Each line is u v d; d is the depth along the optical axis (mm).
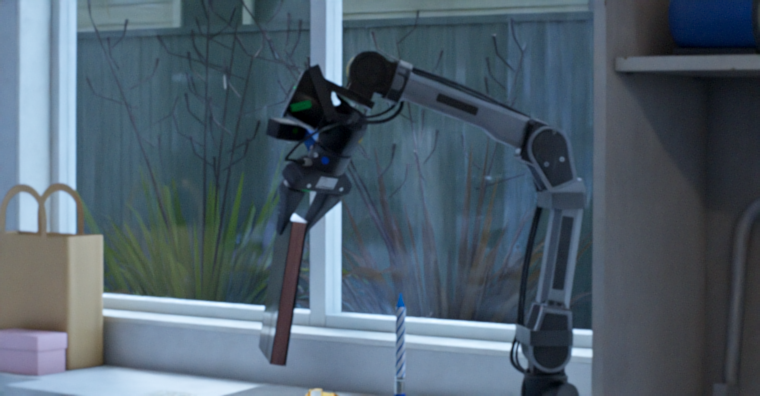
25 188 3325
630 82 2456
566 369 2804
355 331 3120
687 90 2599
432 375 2949
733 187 2634
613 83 2417
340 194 2644
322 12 3167
